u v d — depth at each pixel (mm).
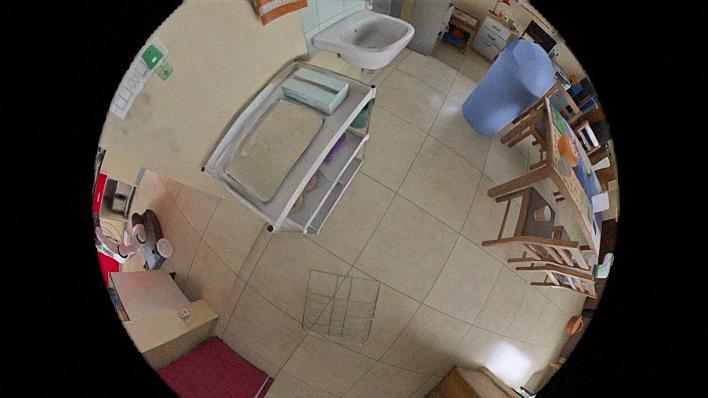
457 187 1341
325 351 1094
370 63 644
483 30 1298
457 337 1113
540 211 787
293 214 860
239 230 1249
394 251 1248
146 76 139
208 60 298
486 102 1120
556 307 1092
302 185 520
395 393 999
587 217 552
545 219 742
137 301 466
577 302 1052
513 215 1309
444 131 1430
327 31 590
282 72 582
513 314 1129
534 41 960
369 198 1311
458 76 1588
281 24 415
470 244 1261
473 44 1626
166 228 1218
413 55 1622
